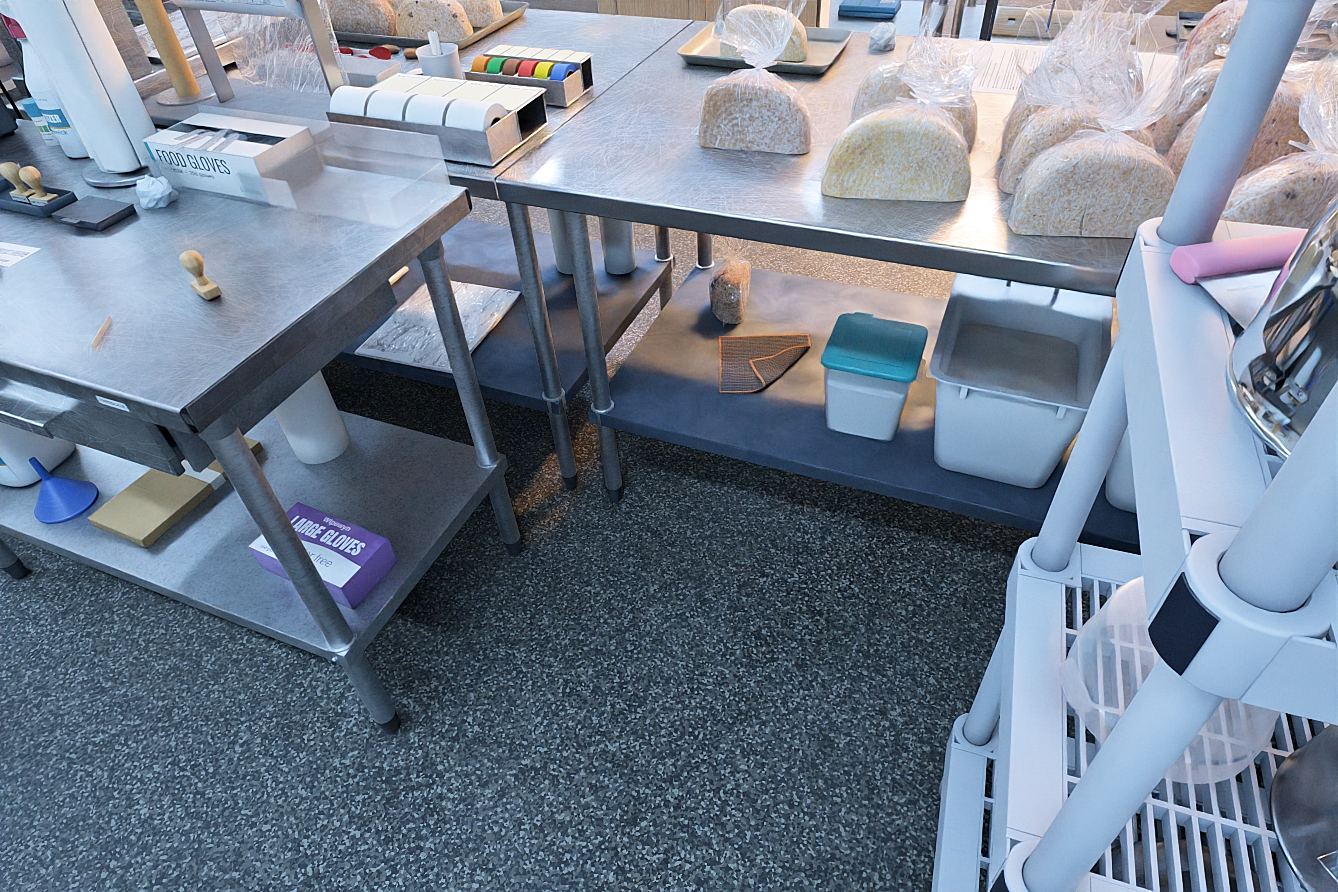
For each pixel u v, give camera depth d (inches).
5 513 64.55
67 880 54.94
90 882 54.77
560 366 75.62
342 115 55.97
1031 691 33.92
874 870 53.12
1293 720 33.18
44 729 63.38
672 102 61.27
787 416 68.95
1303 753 29.51
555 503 78.88
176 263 46.26
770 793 57.14
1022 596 37.45
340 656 53.51
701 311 81.34
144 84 65.38
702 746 59.93
